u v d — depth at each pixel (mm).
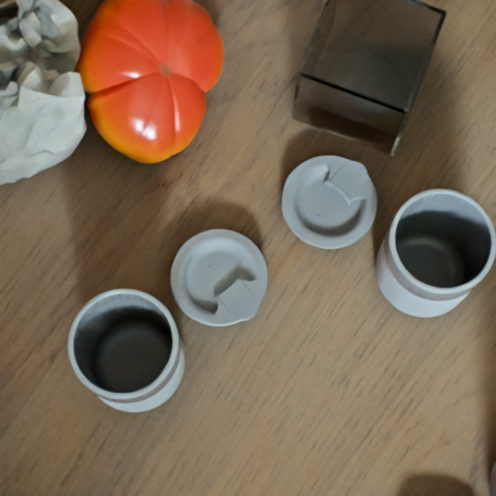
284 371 709
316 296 722
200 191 740
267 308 720
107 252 728
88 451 695
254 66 764
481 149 749
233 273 716
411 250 725
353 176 728
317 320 718
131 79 695
